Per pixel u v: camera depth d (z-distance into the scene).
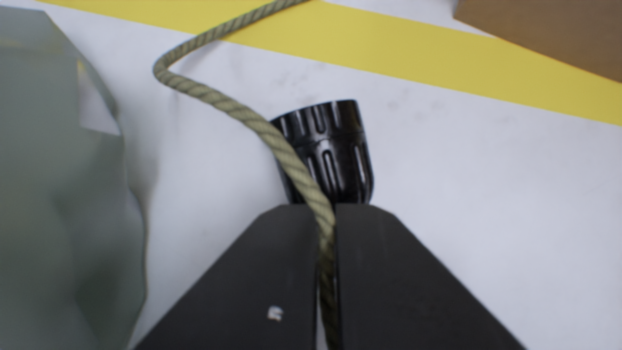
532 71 0.177
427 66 0.176
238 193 0.172
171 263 0.170
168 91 0.175
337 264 0.095
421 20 0.178
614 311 0.170
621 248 0.172
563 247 0.172
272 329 0.070
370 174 0.147
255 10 0.172
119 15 0.177
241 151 0.173
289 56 0.176
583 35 0.154
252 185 0.172
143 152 0.173
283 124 0.141
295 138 0.139
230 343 0.067
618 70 0.167
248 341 0.068
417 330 0.069
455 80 0.176
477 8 0.164
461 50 0.177
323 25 0.177
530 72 0.177
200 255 0.170
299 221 0.100
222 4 0.177
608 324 0.170
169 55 0.145
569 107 0.176
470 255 0.171
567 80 0.177
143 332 0.168
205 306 0.075
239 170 0.173
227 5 0.177
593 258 0.172
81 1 0.177
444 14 0.178
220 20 0.177
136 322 0.168
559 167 0.174
